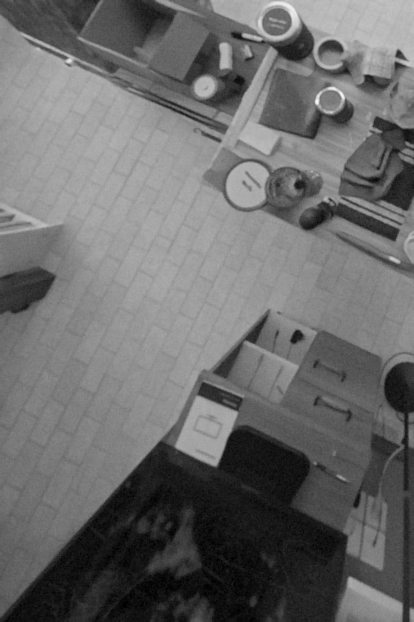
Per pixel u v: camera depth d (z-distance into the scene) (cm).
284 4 67.6
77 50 114.6
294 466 84.3
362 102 77.0
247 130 73.0
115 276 141.2
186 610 57.5
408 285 141.2
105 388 134.5
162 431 132.2
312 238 144.1
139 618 54.6
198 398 87.6
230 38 106.7
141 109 152.6
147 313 139.0
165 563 61.8
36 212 145.2
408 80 77.9
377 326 138.7
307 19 159.9
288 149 75.2
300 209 73.1
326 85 75.5
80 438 131.7
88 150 149.5
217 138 150.3
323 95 64.8
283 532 73.9
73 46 113.1
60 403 133.6
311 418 90.3
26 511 127.8
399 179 73.8
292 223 72.7
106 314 138.9
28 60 156.0
